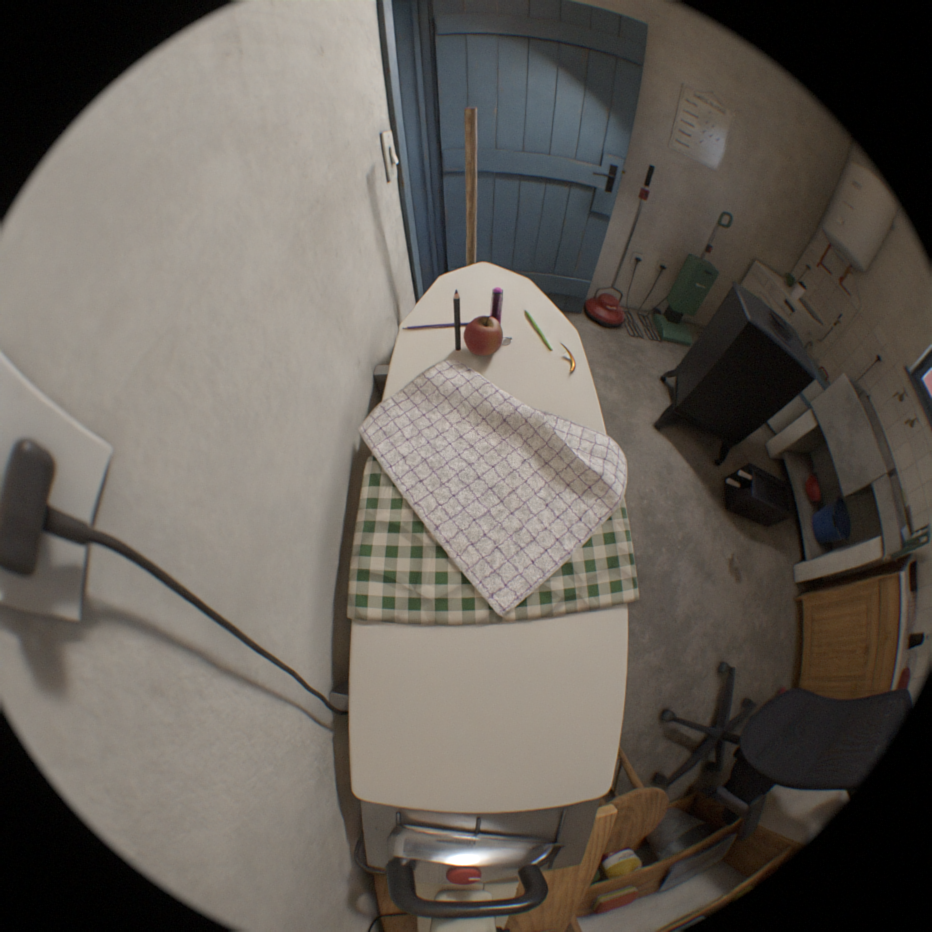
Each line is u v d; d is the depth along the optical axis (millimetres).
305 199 191
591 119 598
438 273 1651
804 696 307
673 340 1683
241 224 128
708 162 616
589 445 369
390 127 326
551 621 288
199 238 98
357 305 383
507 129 745
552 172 924
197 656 113
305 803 148
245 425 186
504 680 263
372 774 208
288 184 158
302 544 273
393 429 387
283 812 111
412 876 92
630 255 1450
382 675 267
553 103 565
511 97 572
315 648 273
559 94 510
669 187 904
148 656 76
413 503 344
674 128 523
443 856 124
